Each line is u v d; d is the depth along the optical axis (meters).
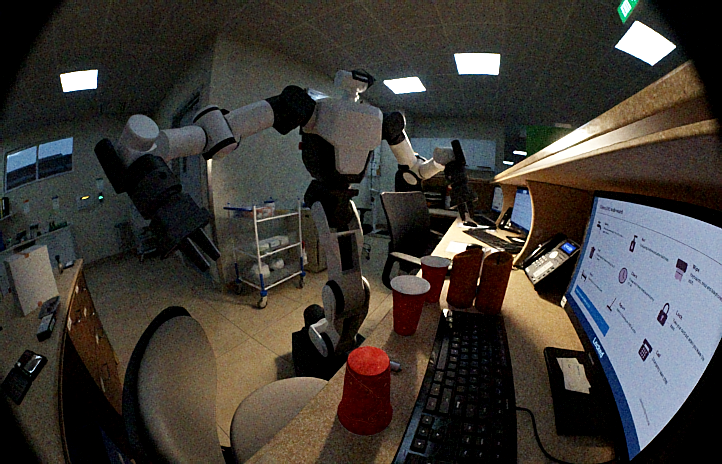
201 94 1.579
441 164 0.813
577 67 1.208
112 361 0.738
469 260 0.492
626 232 0.186
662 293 0.089
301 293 2.183
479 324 0.426
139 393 0.169
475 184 2.587
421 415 0.245
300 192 2.862
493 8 0.983
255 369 1.197
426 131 4.907
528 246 0.751
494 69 2.029
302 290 2.245
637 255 0.153
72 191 1.722
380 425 0.236
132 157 0.227
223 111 0.475
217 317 1.670
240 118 0.501
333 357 1.070
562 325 0.401
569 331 0.374
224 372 1.126
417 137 5.059
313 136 0.719
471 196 0.720
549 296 0.545
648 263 0.126
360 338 1.311
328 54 2.179
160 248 0.261
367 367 0.226
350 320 1.017
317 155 0.738
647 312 0.110
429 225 1.577
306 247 2.644
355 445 0.217
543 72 1.657
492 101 3.103
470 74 2.343
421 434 0.213
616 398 0.111
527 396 0.250
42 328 0.161
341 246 0.906
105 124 2.004
